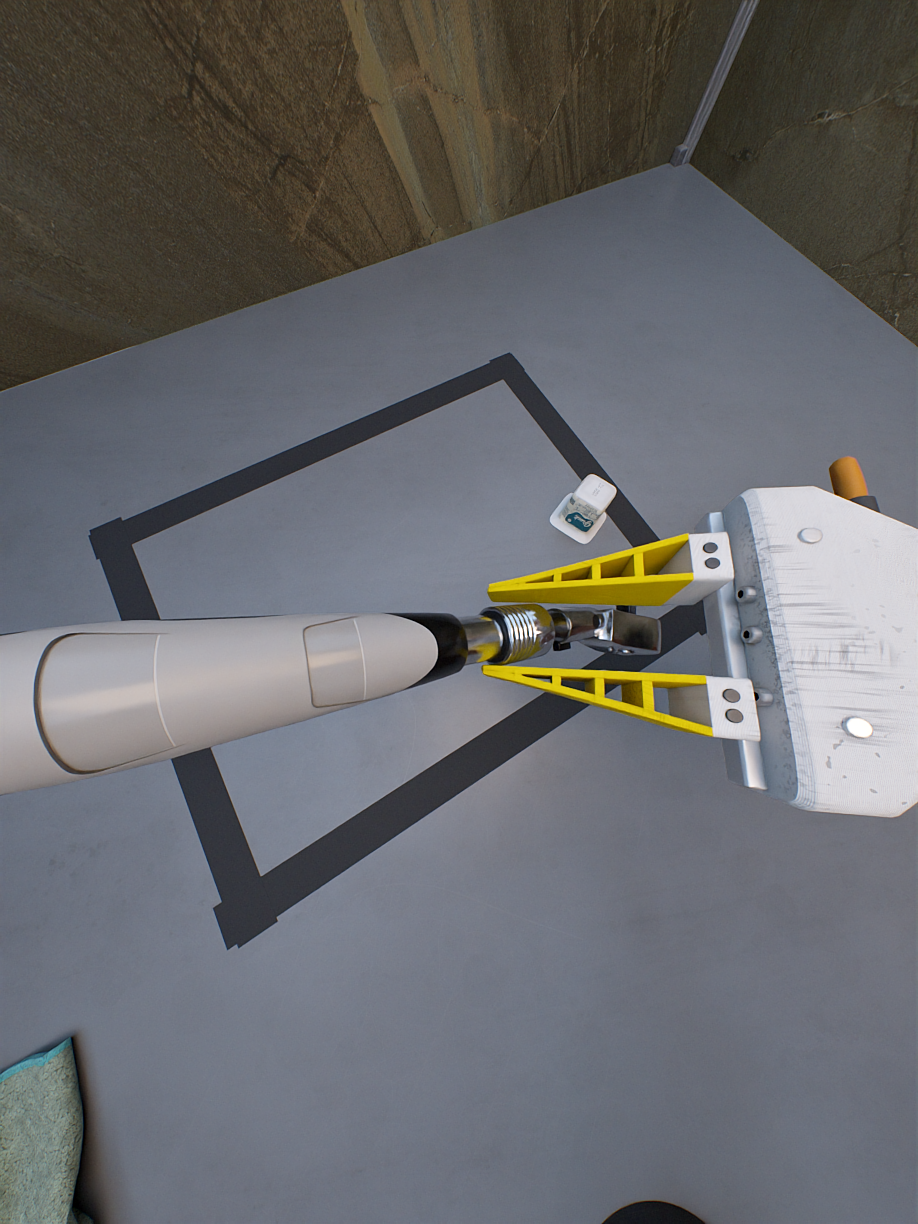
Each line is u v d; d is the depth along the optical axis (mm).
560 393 408
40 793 273
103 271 347
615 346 433
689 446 392
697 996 250
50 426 371
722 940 260
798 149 455
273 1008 240
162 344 409
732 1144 228
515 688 308
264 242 390
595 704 106
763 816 285
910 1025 249
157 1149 219
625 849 275
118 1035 234
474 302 447
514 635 109
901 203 410
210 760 283
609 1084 235
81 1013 236
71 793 274
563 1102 232
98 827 268
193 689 55
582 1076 236
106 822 269
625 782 289
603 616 153
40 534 335
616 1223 213
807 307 465
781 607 85
